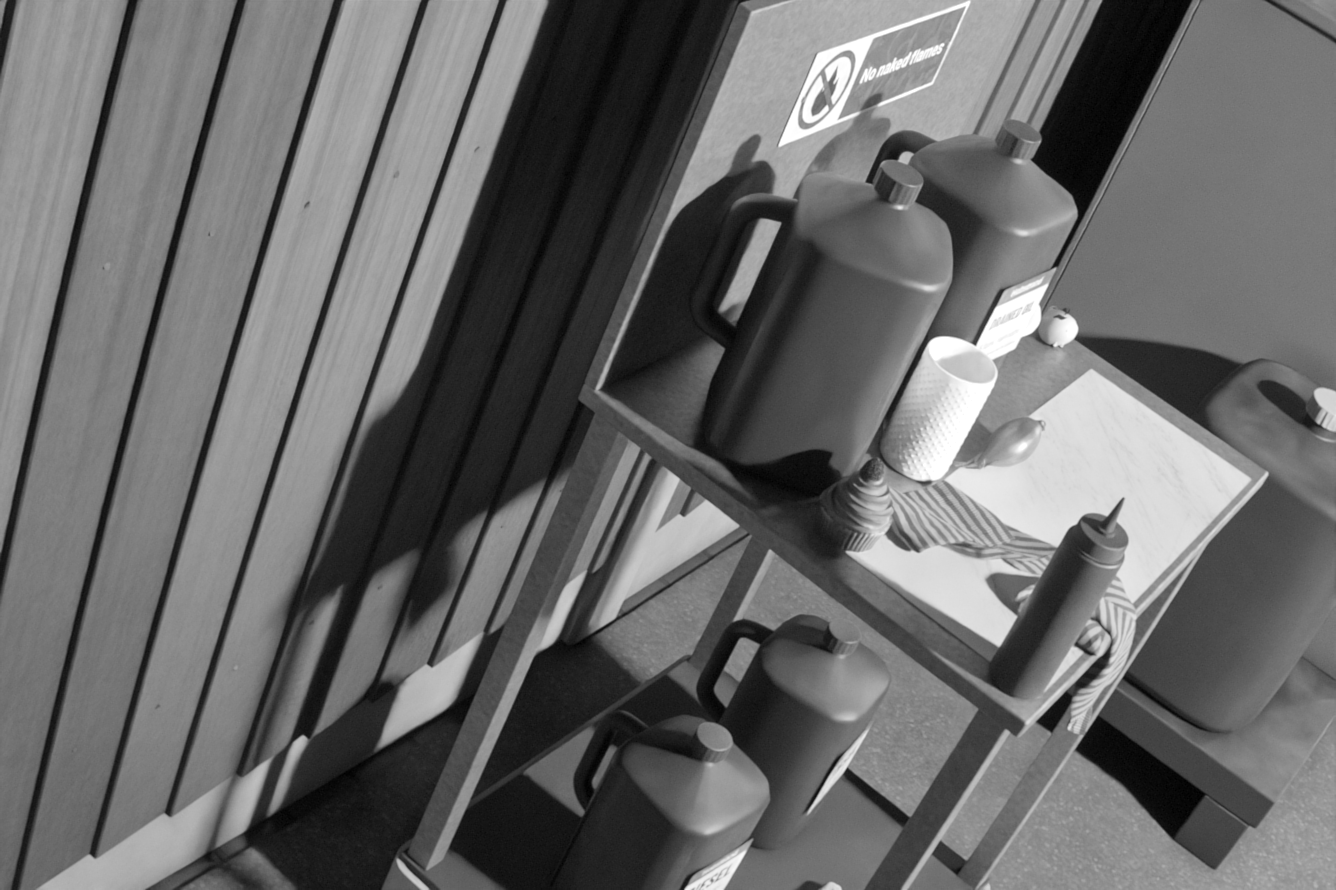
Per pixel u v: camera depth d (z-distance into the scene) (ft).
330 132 5.198
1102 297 9.959
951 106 7.094
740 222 5.724
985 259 6.022
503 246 6.275
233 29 4.673
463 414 6.722
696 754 6.561
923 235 5.625
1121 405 6.858
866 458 6.100
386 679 7.386
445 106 5.597
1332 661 9.462
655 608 9.243
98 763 6.026
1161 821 8.958
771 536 5.646
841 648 7.243
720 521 9.708
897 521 5.781
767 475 5.807
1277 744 8.891
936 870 7.647
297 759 7.314
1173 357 9.770
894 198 5.592
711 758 6.543
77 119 4.406
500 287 6.423
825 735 7.155
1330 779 9.587
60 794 5.911
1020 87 9.606
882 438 6.146
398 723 7.897
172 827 6.794
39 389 4.804
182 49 4.560
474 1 5.424
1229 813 8.663
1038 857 8.516
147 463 5.332
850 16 5.949
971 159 6.150
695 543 9.592
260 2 4.676
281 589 6.364
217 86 4.738
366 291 5.775
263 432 5.752
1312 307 9.291
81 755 5.896
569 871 6.802
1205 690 8.716
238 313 5.338
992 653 5.447
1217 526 6.378
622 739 7.782
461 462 6.891
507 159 6.043
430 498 6.872
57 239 4.569
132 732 6.047
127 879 6.738
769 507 5.729
